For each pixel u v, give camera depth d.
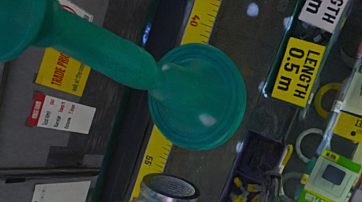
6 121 0.754
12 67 0.715
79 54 0.093
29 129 0.819
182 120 0.172
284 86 0.174
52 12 0.078
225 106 0.175
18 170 0.833
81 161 1.041
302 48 0.169
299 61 0.170
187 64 0.167
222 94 0.172
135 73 0.115
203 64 0.171
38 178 0.881
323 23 0.165
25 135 0.815
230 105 0.174
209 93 0.166
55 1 0.079
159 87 0.141
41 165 0.901
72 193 1.030
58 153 0.939
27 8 0.067
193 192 0.181
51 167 0.936
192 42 0.184
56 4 0.079
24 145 0.825
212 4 0.179
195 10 0.182
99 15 0.859
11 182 0.808
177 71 0.143
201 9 0.181
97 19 0.858
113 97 1.054
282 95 0.174
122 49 0.106
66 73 0.850
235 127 0.179
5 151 0.783
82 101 0.940
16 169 0.834
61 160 0.961
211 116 0.173
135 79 0.117
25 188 0.855
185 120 0.171
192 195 0.173
